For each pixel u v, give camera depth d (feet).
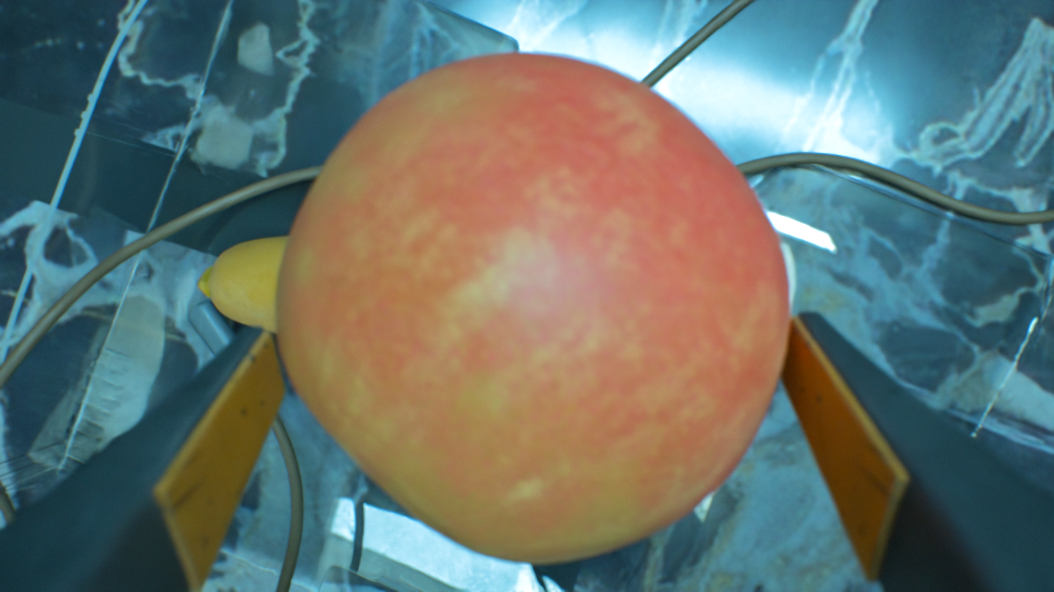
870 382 0.313
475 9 0.951
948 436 0.277
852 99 0.927
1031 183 0.919
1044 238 0.921
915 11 0.918
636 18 0.939
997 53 0.914
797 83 0.931
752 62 0.933
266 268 0.832
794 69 0.930
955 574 0.232
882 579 0.285
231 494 0.331
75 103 0.988
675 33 0.937
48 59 0.988
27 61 0.989
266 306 0.834
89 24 0.982
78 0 0.982
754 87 0.934
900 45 0.921
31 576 0.231
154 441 0.295
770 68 0.932
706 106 0.939
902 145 0.926
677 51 0.924
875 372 0.320
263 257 0.844
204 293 0.907
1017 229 0.922
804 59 0.929
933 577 0.245
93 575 0.237
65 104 0.989
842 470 0.313
